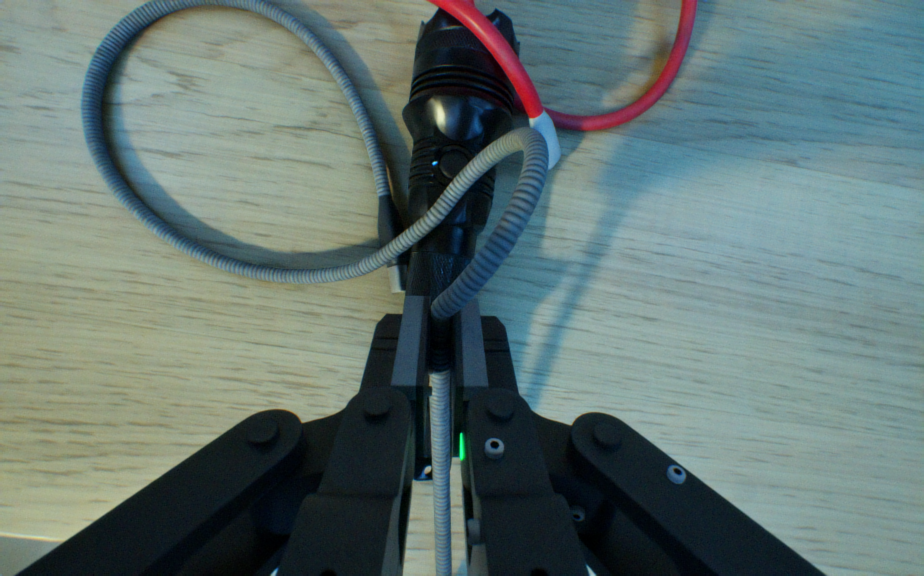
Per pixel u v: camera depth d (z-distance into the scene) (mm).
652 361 186
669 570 72
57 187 175
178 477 62
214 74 185
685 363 187
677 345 187
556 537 52
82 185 176
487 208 157
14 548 946
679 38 193
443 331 109
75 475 163
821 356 192
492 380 90
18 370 166
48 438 164
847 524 184
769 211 198
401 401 77
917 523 187
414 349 92
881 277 199
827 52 210
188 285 174
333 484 62
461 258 153
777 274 195
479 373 86
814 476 186
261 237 179
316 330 176
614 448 70
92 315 170
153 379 169
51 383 166
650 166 196
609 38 202
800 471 185
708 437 184
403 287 172
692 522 59
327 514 53
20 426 164
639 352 186
